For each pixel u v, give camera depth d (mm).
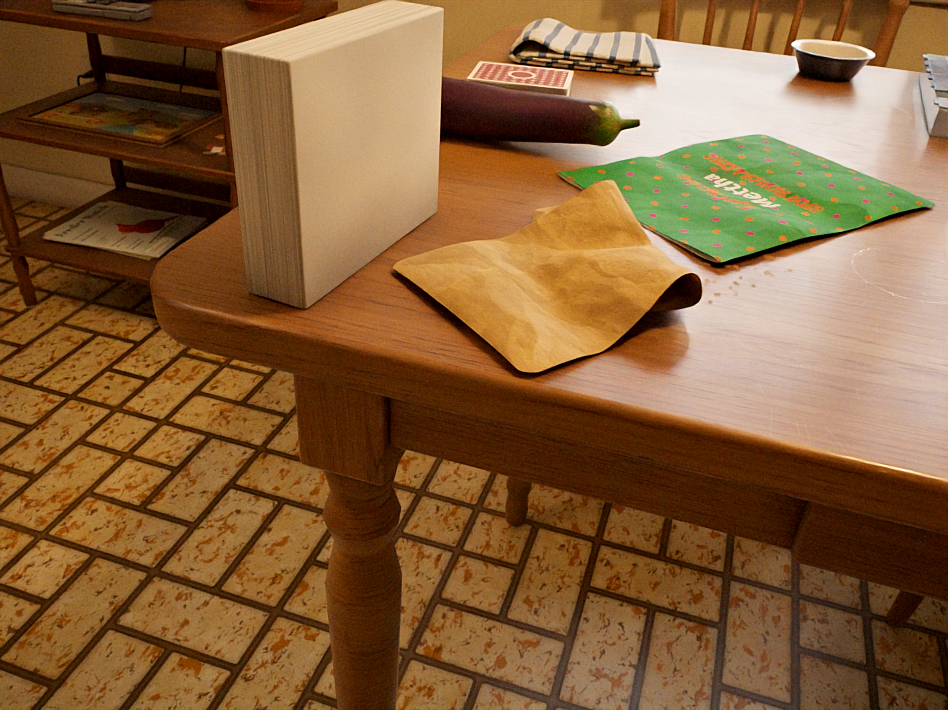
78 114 1668
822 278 483
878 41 1325
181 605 1178
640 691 1100
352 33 401
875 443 354
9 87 2132
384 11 448
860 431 361
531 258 479
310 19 1551
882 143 701
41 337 1729
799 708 1091
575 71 846
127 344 1724
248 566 1244
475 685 1095
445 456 515
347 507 570
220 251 472
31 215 2214
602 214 496
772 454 353
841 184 585
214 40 1325
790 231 518
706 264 489
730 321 435
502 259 467
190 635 1137
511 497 1306
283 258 410
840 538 435
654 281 414
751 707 1089
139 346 1720
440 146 637
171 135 1577
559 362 387
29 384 1592
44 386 1589
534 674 1114
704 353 408
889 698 1111
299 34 394
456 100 628
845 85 856
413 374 394
